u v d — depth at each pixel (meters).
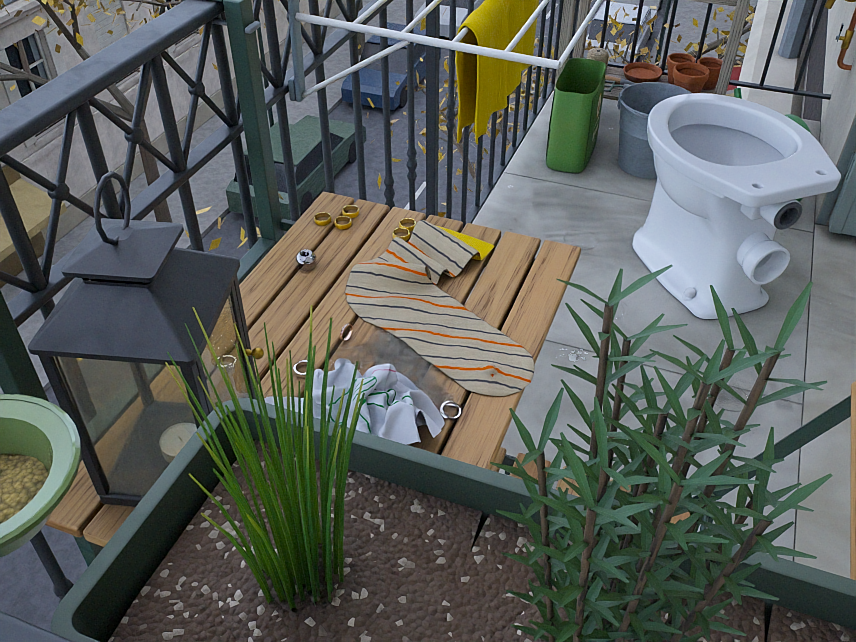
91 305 0.595
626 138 2.469
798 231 2.302
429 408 0.788
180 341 0.588
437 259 0.983
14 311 0.743
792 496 0.267
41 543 0.851
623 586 0.345
